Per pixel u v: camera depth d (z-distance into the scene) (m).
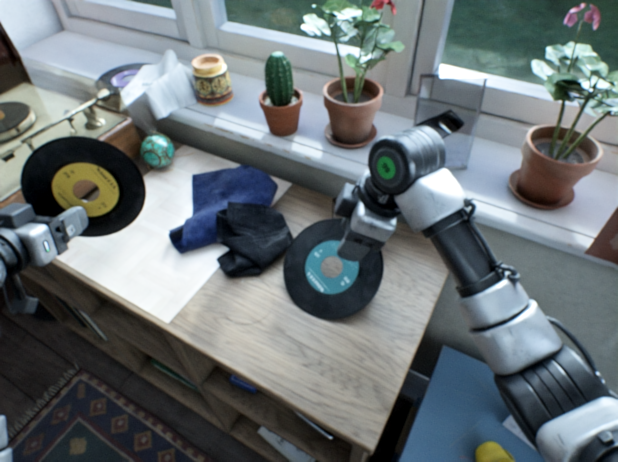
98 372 1.418
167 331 0.650
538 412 0.385
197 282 0.710
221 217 0.746
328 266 0.726
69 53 1.150
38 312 1.559
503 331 0.416
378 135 0.830
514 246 0.722
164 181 0.898
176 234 0.778
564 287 0.727
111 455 1.230
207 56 0.908
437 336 1.042
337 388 0.578
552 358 0.413
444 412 0.875
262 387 0.584
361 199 0.511
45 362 1.448
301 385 0.583
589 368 0.386
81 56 1.133
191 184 0.888
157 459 1.220
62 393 1.364
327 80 0.904
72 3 1.188
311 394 0.574
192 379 0.911
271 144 0.823
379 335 0.632
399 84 0.823
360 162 0.774
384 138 0.449
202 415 1.238
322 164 0.784
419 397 1.258
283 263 0.698
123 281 0.716
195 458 1.219
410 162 0.433
